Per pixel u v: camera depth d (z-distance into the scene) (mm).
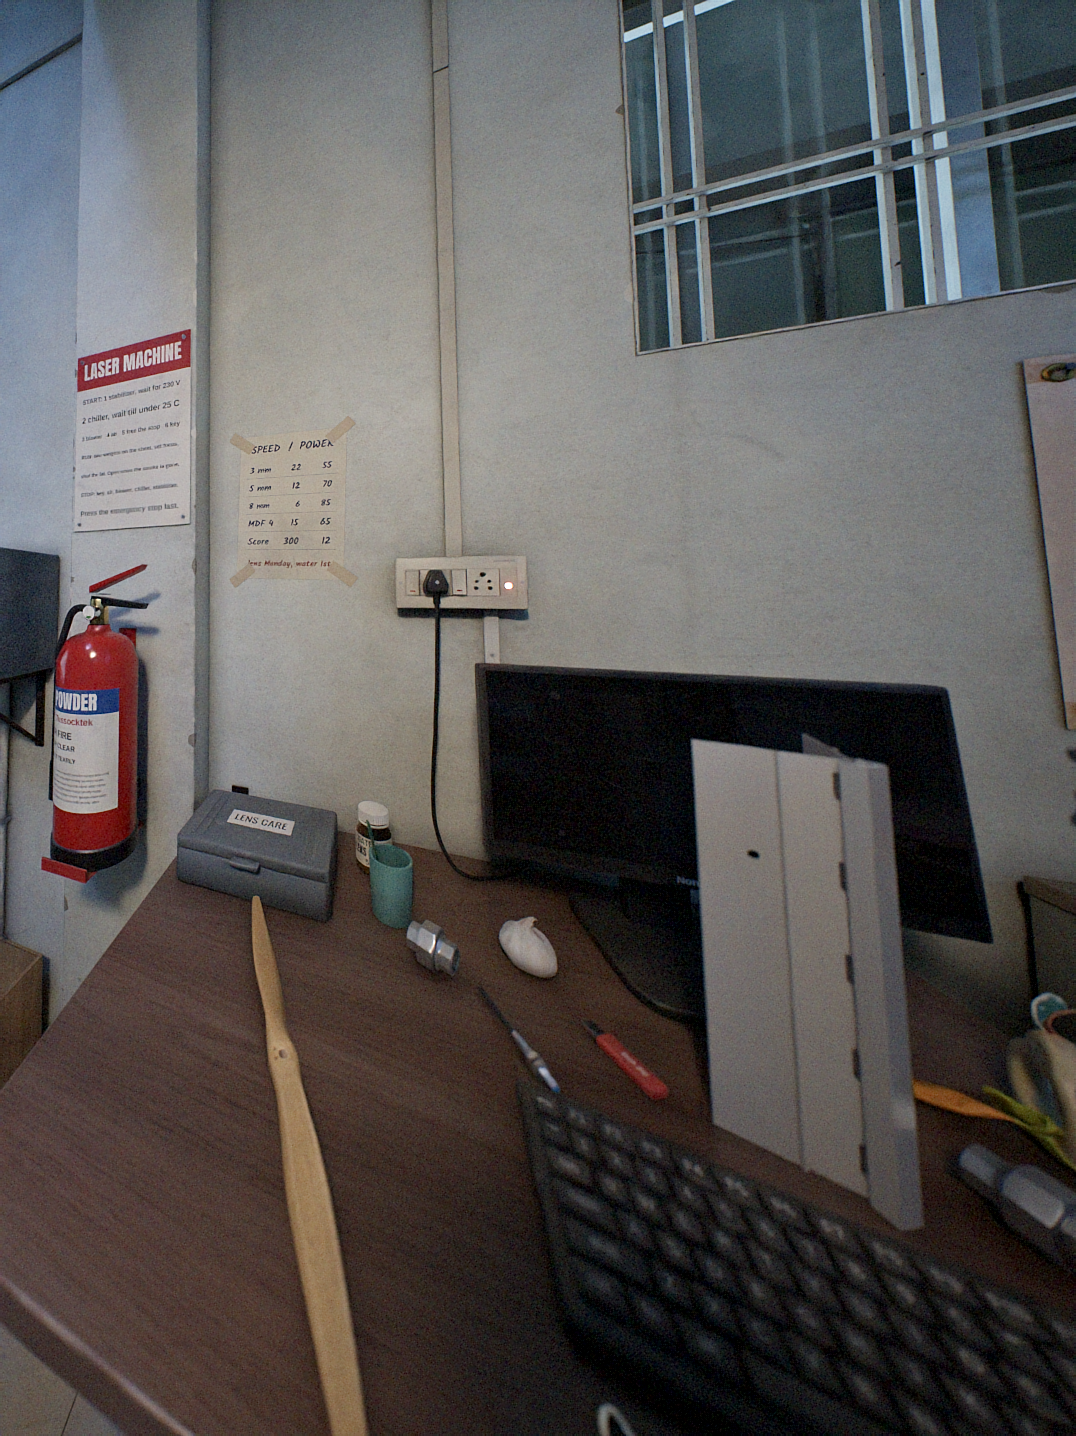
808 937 300
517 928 461
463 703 677
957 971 481
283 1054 361
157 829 785
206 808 673
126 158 889
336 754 747
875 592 518
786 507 550
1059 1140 296
